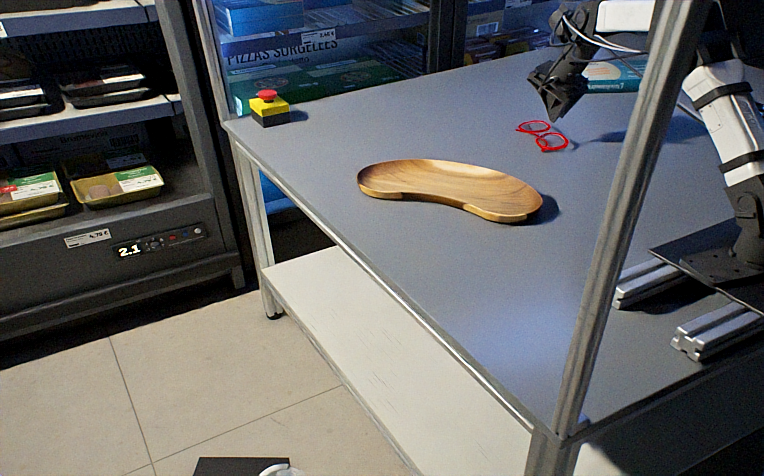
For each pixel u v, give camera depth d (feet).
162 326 6.414
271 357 6.031
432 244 3.639
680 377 2.807
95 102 5.931
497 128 4.906
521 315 3.133
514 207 3.905
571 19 3.926
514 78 5.754
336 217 3.888
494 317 3.122
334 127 4.960
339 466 5.062
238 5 5.822
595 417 2.629
